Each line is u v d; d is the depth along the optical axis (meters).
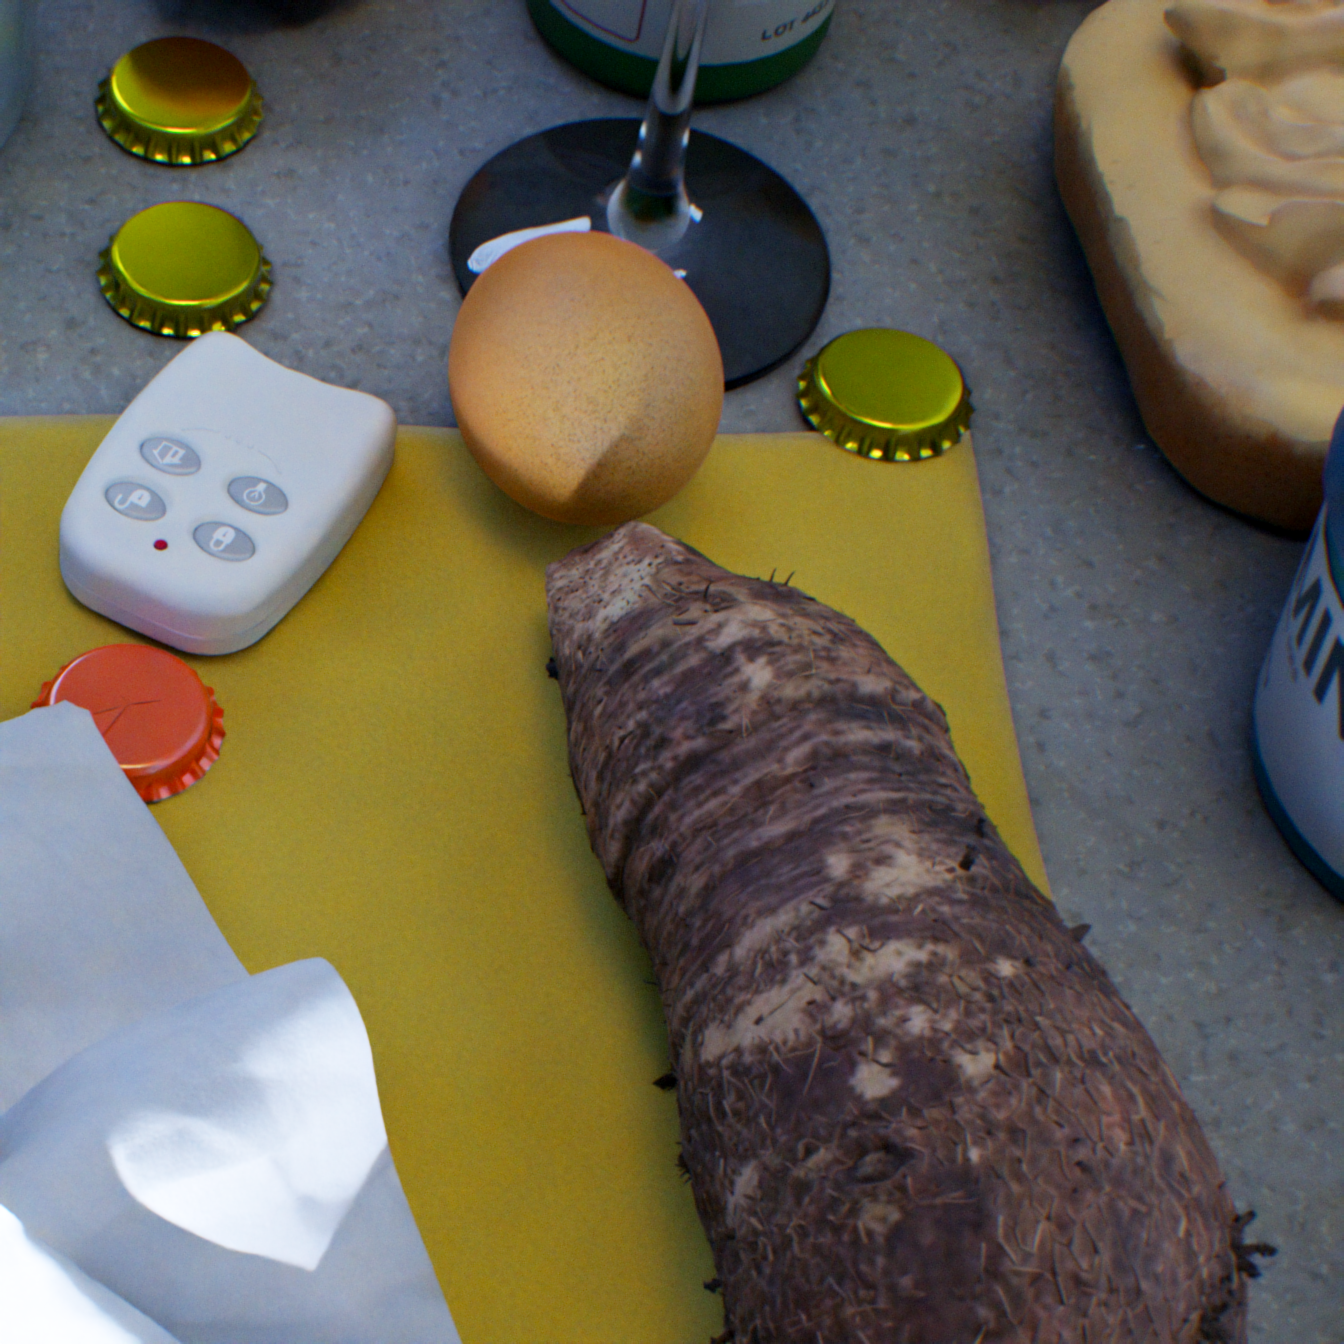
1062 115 0.583
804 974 0.436
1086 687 0.541
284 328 0.574
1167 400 0.554
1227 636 0.549
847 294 0.588
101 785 0.502
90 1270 0.419
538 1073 0.492
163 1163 0.421
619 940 0.506
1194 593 0.554
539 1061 0.493
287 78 0.609
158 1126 0.422
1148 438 0.573
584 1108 0.489
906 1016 0.425
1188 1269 0.410
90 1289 0.405
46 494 0.547
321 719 0.526
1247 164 0.557
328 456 0.536
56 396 0.562
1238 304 0.546
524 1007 0.498
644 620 0.488
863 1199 0.414
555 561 0.526
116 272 0.571
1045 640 0.546
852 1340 0.412
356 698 0.528
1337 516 0.479
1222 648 0.548
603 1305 0.471
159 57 0.600
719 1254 0.443
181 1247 0.423
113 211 0.588
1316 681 0.500
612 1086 0.491
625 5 0.594
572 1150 0.485
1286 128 0.558
